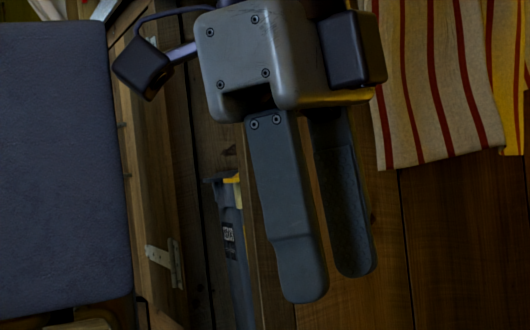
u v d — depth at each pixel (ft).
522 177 4.510
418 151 4.092
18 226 4.595
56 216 4.685
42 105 4.675
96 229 4.783
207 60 1.467
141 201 7.132
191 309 5.825
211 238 5.924
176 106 5.819
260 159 1.492
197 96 5.913
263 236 4.152
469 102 4.107
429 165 4.377
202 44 1.469
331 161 1.689
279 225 1.486
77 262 4.729
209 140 5.930
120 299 4.872
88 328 9.952
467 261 4.423
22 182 4.610
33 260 4.625
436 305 4.376
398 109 4.046
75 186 4.736
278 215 1.487
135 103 6.893
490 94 4.040
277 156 1.478
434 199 4.381
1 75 4.590
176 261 5.946
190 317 5.823
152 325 8.398
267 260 4.156
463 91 4.122
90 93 4.799
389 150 4.057
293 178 1.469
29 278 4.614
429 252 4.370
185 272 5.818
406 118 4.069
